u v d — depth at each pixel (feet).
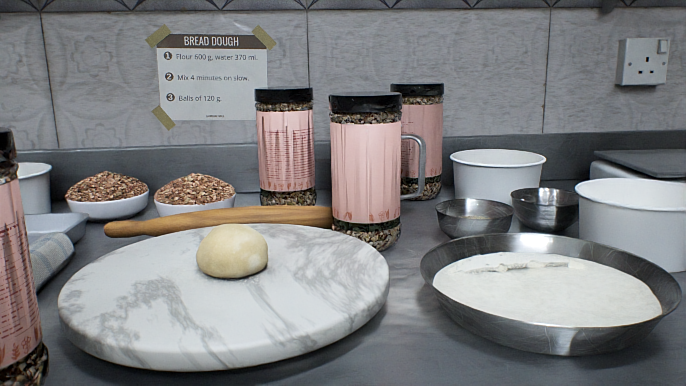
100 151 3.147
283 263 1.824
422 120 2.908
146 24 3.126
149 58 3.170
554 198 2.650
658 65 3.389
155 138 3.277
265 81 3.261
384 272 1.733
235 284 1.660
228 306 1.513
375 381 1.359
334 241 2.033
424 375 1.381
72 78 3.152
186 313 1.476
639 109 3.546
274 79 3.268
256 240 1.740
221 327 1.396
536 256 2.000
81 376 1.402
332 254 1.900
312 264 1.811
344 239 2.054
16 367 1.226
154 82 3.203
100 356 1.367
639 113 3.553
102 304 1.539
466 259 2.009
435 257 1.911
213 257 1.671
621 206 1.970
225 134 3.313
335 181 2.215
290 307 1.501
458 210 2.488
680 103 3.566
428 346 1.518
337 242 2.022
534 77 3.427
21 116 3.171
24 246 1.237
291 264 1.814
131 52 3.152
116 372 1.417
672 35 3.456
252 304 1.523
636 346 1.500
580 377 1.361
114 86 3.185
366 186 2.143
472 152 3.152
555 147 3.423
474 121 3.453
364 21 3.245
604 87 3.489
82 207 2.661
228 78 3.235
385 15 3.249
